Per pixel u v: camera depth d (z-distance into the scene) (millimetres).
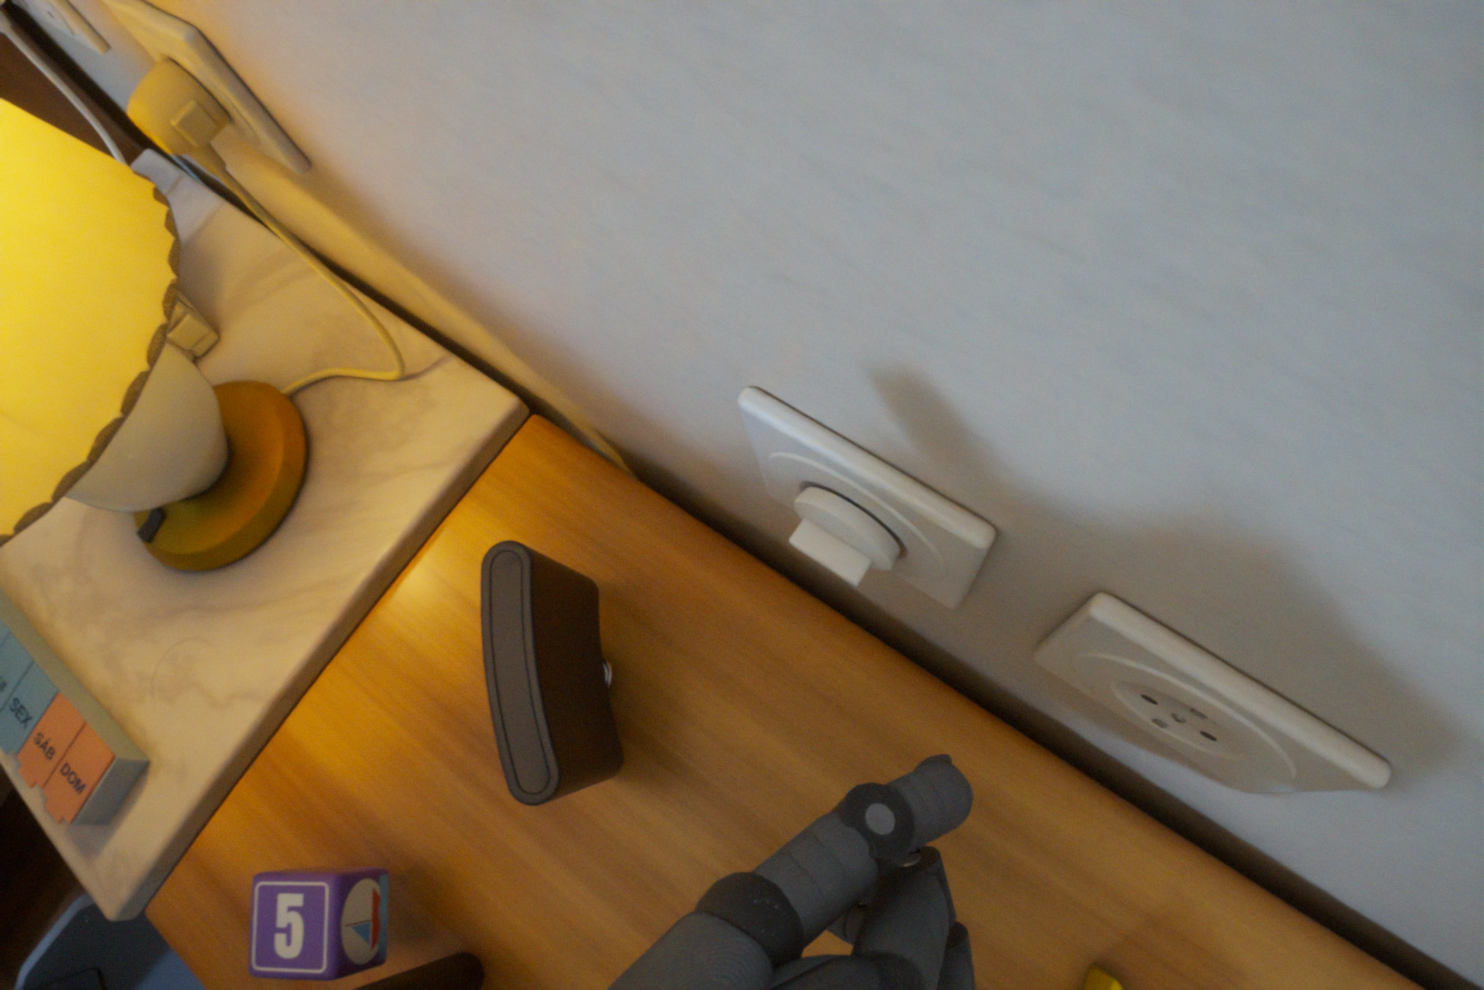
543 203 220
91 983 706
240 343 526
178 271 335
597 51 140
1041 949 327
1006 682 369
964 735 363
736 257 176
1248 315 100
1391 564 121
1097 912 329
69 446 296
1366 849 246
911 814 175
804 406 228
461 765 387
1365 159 73
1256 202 85
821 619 390
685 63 128
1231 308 101
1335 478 114
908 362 168
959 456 192
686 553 411
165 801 418
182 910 376
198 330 511
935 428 187
